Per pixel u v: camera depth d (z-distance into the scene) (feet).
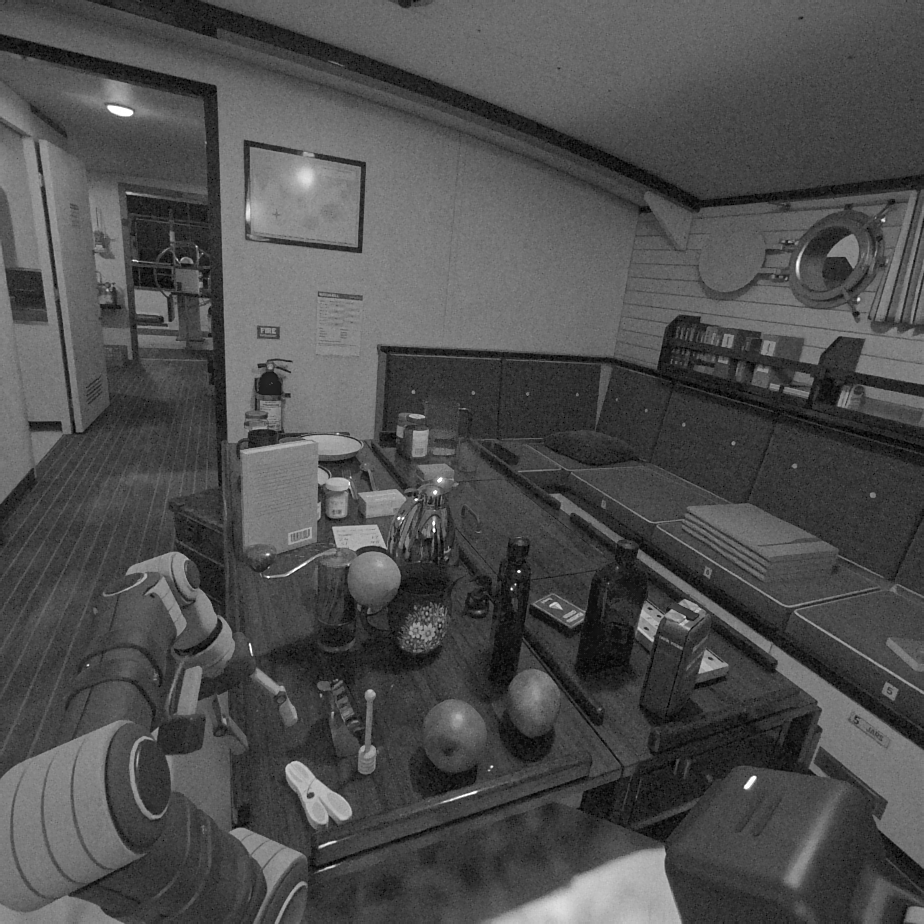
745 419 7.841
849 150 5.861
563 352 10.323
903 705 4.504
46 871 0.724
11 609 6.479
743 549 6.073
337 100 7.532
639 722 2.472
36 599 6.700
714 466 8.256
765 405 7.538
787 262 7.415
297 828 1.850
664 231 9.454
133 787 0.782
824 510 6.742
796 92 5.030
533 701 2.242
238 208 7.482
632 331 10.316
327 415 8.918
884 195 6.310
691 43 4.641
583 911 2.044
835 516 6.619
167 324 31.499
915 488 5.902
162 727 1.245
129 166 17.470
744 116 5.712
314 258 8.074
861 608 5.540
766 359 7.076
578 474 8.705
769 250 7.653
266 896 1.139
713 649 3.058
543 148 7.678
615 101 6.078
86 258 13.079
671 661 2.414
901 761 4.464
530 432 10.155
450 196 8.564
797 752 2.854
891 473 6.118
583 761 2.121
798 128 5.680
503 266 9.293
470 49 5.568
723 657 2.997
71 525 8.514
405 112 7.919
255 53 6.660
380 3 4.981
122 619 1.091
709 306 8.643
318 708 2.362
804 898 0.694
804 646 5.211
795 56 4.503
